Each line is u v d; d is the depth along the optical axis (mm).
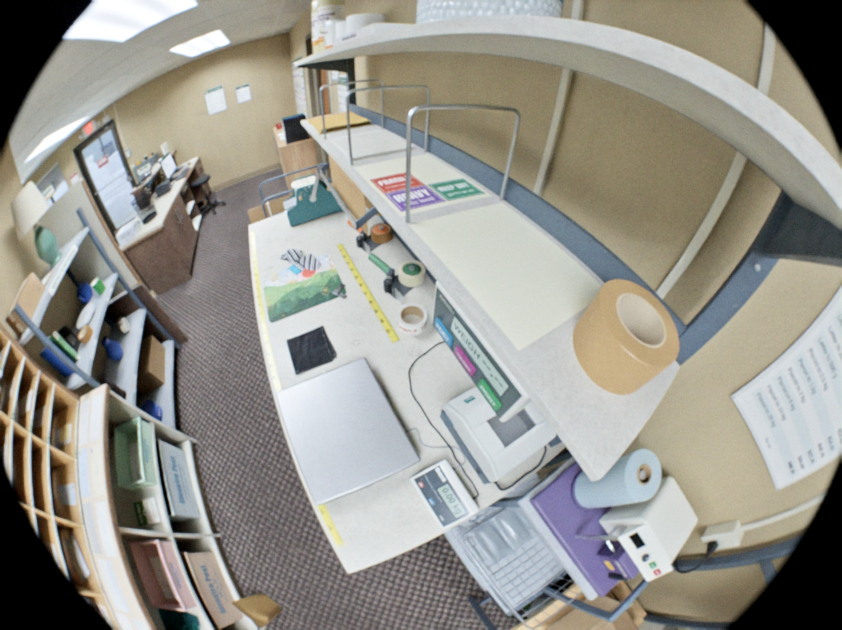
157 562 442
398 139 771
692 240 284
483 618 618
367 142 750
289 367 834
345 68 966
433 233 450
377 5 677
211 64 2127
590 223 480
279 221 1378
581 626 335
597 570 350
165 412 1284
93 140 1480
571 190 488
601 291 281
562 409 263
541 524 488
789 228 77
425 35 193
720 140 174
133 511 577
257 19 1318
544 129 472
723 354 271
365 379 767
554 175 510
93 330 752
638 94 259
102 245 903
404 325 906
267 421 1516
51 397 343
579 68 221
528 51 203
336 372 775
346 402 718
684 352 283
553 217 449
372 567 1006
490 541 788
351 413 698
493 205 525
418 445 704
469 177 609
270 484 1256
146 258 1819
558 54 162
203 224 2999
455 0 168
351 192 887
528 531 804
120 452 718
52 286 426
